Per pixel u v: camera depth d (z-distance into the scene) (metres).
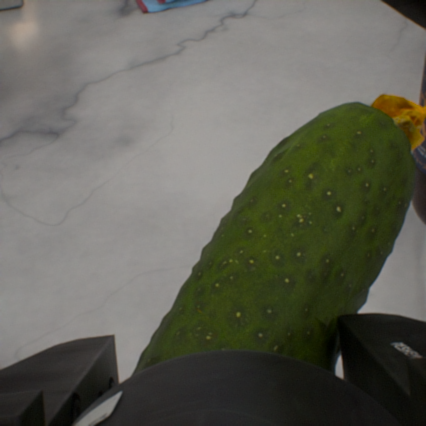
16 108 0.522
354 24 0.582
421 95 0.333
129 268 0.365
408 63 0.517
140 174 0.436
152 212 0.403
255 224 0.186
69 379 0.146
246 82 0.521
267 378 0.079
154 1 0.656
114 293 0.351
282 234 0.182
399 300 0.329
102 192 0.424
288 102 0.490
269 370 0.082
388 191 0.200
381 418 0.081
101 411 0.080
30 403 0.110
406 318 0.176
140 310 0.340
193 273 0.191
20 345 0.329
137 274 0.361
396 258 0.352
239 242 0.184
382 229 0.199
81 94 0.531
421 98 0.333
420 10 2.786
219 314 0.172
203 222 0.390
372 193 0.196
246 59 0.552
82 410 0.144
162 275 0.358
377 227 0.197
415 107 0.244
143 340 0.324
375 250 0.196
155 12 0.648
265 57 0.551
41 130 0.492
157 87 0.529
